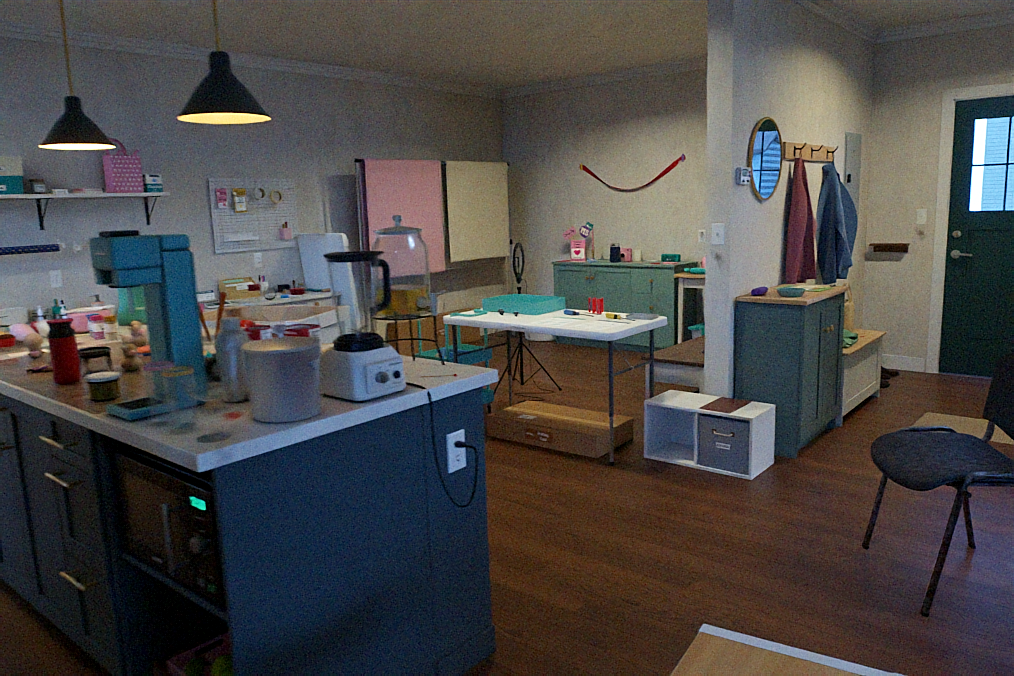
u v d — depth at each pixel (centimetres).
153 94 532.5
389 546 202.2
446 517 218.5
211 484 172.7
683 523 330.1
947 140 553.4
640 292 689.1
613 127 732.2
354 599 194.3
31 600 256.5
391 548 202.8
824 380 424.7
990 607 254.4
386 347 198.5
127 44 511.7
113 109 512.8
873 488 361.2
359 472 192.1
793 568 286.7
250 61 582.4
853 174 558.0
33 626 263.2
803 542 307.8
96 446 200.9
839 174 502.2
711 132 401.0
